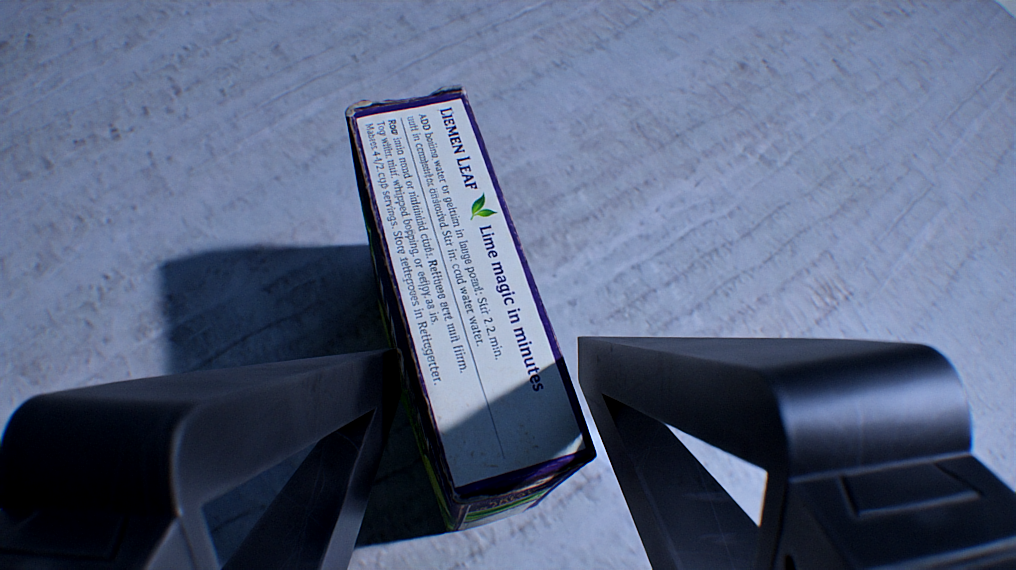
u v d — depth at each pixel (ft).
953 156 0.822
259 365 0.298
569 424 0.357
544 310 0.387
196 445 0.177
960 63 0.923
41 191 0.645
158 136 0.691
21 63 0.720
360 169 0.422
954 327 0.697
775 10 0.906
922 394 0.170
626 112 0.777
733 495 0.586
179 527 0.165
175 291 0.614
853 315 0.687
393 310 0.398
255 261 0.638
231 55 0.753
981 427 0.643
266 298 0.622
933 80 0.890
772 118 0.803
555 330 0.641
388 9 0.813
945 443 0.167
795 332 0.669
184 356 0.587
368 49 0.778
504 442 0.348
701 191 0.737
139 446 0.167
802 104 0.823
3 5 0.763
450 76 0.771
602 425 0.371
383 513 0.547
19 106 0.691
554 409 0.360
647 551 0.300
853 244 0.730
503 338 0.376
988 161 0.830
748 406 0.188
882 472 0.165
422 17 0.812
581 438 0.354
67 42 0.741
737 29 0.874
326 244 0.655
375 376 0.366
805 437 0.166
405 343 0.379
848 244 0.729
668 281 0.679
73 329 0.584
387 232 0.399
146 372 0.576
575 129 0.755
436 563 0.534
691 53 0.838
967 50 0.943
